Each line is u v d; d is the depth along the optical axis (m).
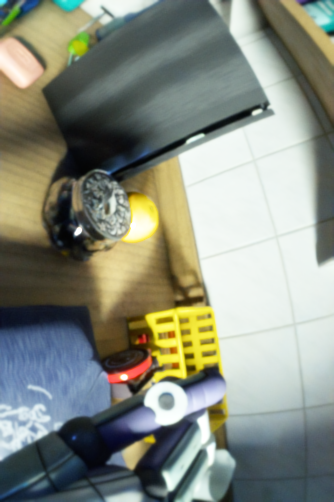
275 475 0.402
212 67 0.306
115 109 0.376
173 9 0.285
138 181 0.575
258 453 0.432
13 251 0.311
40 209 0.359
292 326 0.447
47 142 0.395
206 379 0.113
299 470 0.379
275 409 0.435
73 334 0.281
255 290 0.493
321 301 0.425
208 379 0.113
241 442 0.455
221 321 0.520
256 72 0.534
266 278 0.485
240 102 0.313
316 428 0.385
